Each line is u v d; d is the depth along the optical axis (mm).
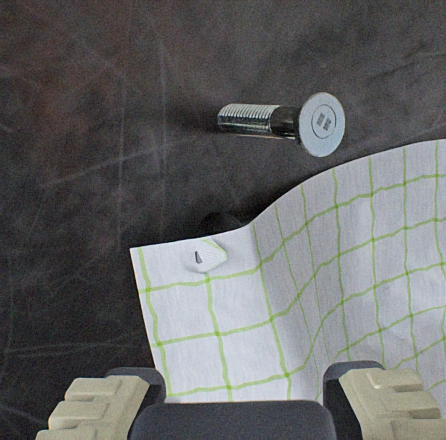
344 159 371
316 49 353
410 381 179
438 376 429
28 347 290
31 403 293
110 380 186
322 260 364
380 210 386
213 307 316
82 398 181
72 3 283
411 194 398
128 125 303
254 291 317
